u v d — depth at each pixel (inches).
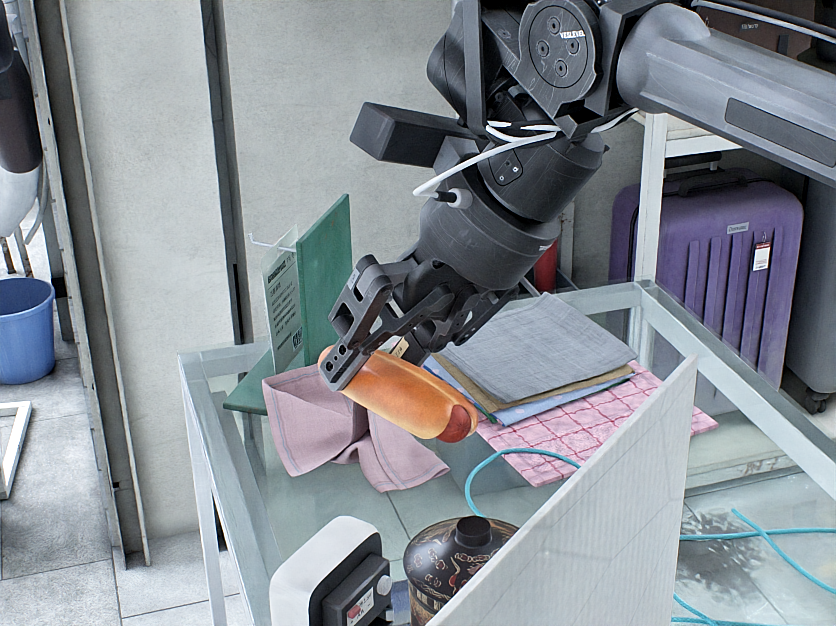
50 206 122.94
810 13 89.27
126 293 88.63
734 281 95.81
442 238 27.60
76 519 101.38
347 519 32.41
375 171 96.84
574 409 43.50
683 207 93.11
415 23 92.39
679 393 24.07
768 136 21.53
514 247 27.27
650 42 23.09
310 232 41.46
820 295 100.75
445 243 27.57
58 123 80.34
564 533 20.75
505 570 19.03
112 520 96.87
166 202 86.48
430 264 27.91
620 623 24.65
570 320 47.68
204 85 83.57
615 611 24.18
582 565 21.90
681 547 36.58
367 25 91.31
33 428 114.28
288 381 43.04
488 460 40.73
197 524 99.52
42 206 120.14
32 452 110.60
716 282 95.19
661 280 93.76
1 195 113.19
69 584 93.88
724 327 97.56
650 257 88.65
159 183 85.70
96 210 85.16
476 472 40.28
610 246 100.15
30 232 120.71
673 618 33.61
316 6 89.48
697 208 92.97
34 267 147.01
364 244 99.44
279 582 30.36
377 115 27.61
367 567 31.58
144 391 92.63
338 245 44.18
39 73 79.83
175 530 99.13
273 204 95.43
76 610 91.16
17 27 107.16
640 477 23.37
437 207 27.80
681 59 22.63
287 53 90.39
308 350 42.62
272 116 92.21
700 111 22.55
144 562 96.13
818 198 98.94
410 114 28.64
